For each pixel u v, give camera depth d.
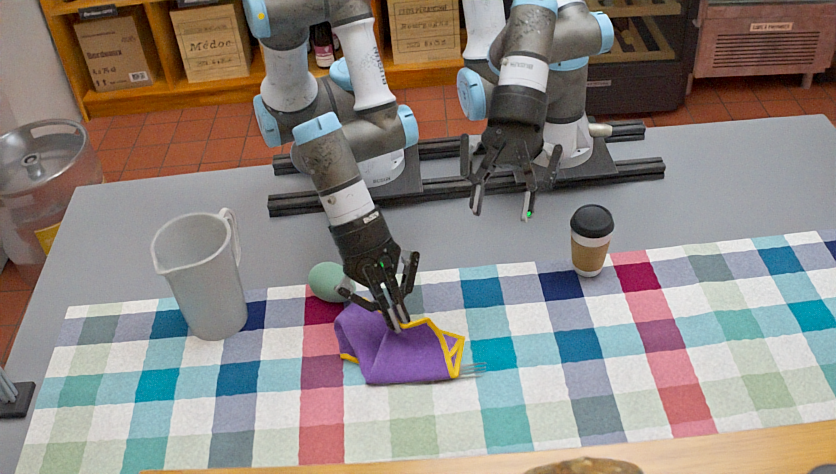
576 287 1.177
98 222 1.390
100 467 0.989
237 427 1.027
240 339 1.147
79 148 2.333
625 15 2.530
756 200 1.301
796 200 1.293
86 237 1.360
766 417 0.966
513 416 1.010
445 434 0.998
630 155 1.421
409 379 1.057
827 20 2.568
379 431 1.009
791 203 1.288
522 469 0.749
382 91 1.094
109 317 1.200
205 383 1.082
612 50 2.684
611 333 1.101
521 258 1.238
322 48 2.923
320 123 0.984
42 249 2.185
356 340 1.098
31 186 2.048
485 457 0.763
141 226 1.371
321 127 0.992
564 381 1.046
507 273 1.210
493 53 1.104
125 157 2.827
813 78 2.907
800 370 1.021
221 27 2.858
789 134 1.439
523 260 1.234
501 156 0.996
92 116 3.061
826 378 1.006
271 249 1.298
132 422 1.043
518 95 0.975
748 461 0.730
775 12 2.548
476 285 1.196
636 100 2.672
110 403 1.067
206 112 3.017
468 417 1.014
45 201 2.095
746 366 1.032
